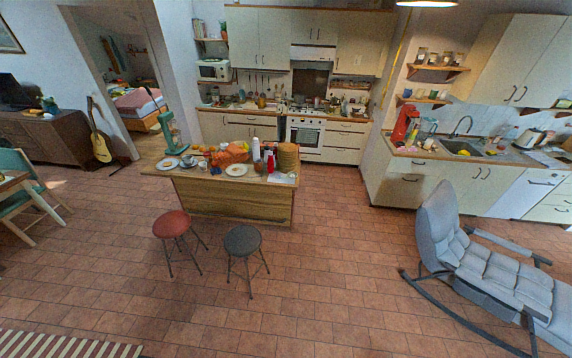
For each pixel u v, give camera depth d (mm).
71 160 3104
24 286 1913
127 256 2179
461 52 2110
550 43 1742
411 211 2826
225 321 1746
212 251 2255
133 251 2226
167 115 1869
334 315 1805
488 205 2552
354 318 1792
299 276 2068
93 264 2101
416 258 2266
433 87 2327
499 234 2562
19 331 1643
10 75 2670
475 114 2453
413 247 2375
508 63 1858
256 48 2822
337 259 2227
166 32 2404
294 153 1752
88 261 2122
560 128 2443
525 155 2301
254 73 3318
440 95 2272
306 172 3462
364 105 3424
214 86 3514
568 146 2393
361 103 3265
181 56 2723
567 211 2445
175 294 1900
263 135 3351
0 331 1639
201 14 2923
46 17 2376
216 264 2140
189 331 1682
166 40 2417
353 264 2187
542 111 2354
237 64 2971
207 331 1686
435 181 2423
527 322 1413
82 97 2947
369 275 2098
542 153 2323
